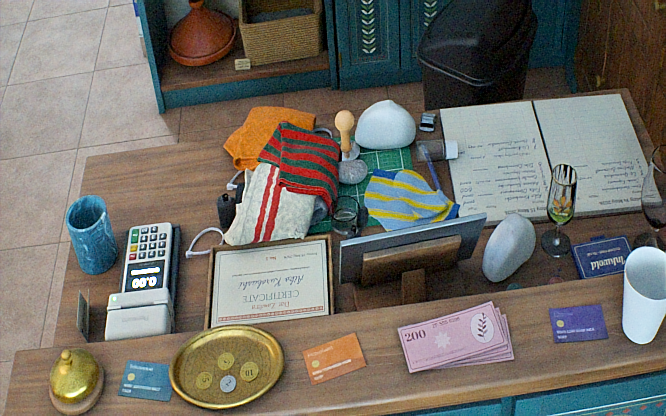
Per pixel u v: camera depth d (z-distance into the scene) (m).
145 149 1.750
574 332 1.195
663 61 2.090
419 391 1.159
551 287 1.253
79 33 3.493
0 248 2.717
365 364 1.194
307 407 1.158
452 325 1.218
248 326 1.236
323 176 1.560
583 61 2.797
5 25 3.605
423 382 1.168
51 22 3.574
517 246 1.417
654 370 1.336
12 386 1.216
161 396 1.187
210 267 1.498
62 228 2.754
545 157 1.615
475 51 2.215
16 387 1.215
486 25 2.225
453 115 1.715
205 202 1.634
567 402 1.369
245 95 3.094
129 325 1.367
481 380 1.161
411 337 1.210
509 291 1.256
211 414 1.163
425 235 1.321
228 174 1.679
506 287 1.439
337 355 1.209
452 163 1.626
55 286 2.589
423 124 1.725
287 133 1.626
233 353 1.224
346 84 3.062
